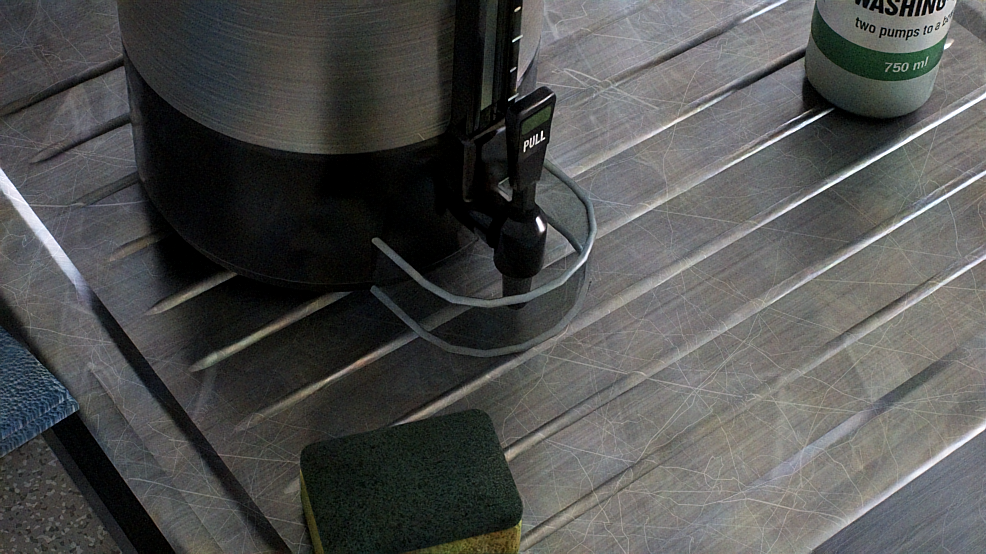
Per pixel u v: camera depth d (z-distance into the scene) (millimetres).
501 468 863
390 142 910
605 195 1047
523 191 921
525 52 949
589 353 963
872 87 1084
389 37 868
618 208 1040
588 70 1123
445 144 927
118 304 969
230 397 930
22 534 857
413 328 956
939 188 1064
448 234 974
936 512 977
